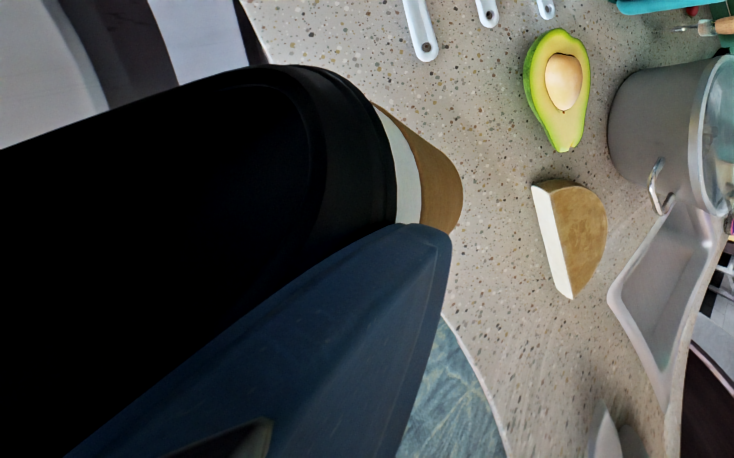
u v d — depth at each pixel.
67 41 0.142
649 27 0.436
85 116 0.141
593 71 0.342
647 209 0.365
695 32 0.541
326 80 0.056
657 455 0.297
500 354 0.197
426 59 0.213
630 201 0.346
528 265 0.235
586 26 0.347
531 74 0.243
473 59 0.247
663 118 0.281
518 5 0.288
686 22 0.522
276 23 0.151
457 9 0.245
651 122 0.290
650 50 0.428
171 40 0.448
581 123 0.279
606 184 0.323
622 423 0.269
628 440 0.258
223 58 0.478
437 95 0.220
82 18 0.147
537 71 0.247
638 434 0.282
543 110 0.249
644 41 0.422
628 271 0.317
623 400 0.275
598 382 0.256
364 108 0.057
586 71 0.287
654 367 0.316
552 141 0.253
